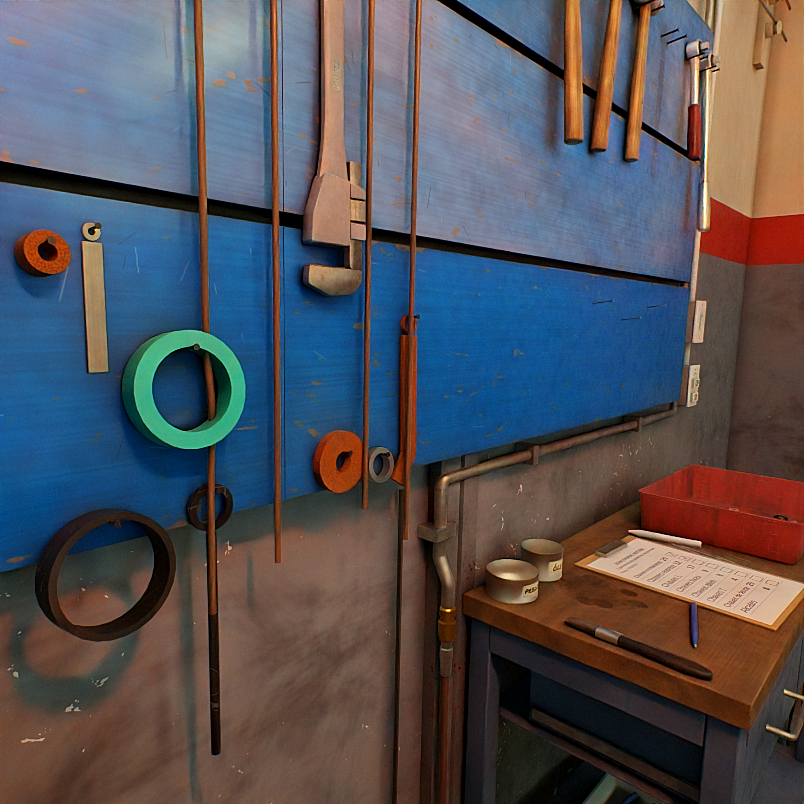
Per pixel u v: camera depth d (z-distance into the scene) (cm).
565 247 108.6
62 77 47.3
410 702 98.9
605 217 118.9
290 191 63.9
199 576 67.4
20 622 54.6
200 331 55.4
